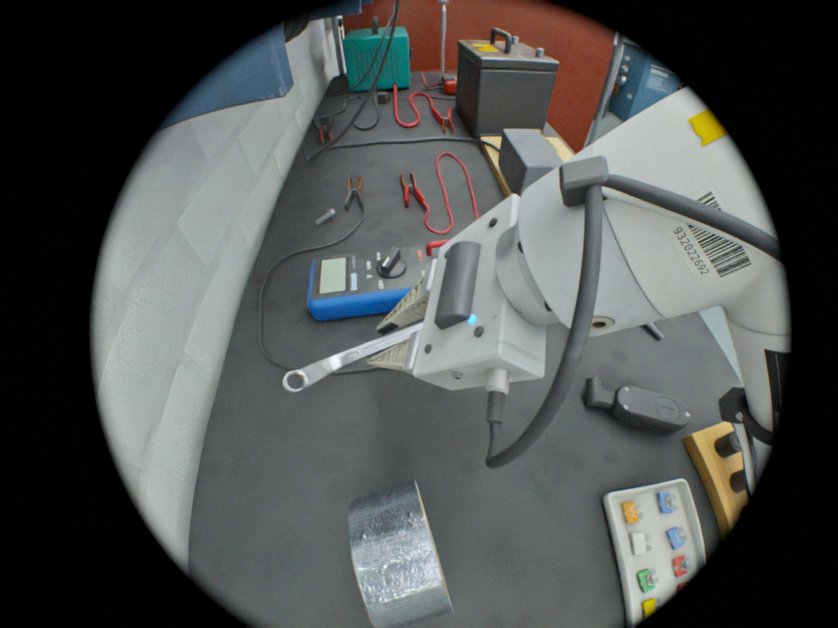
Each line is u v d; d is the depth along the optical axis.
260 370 0.344
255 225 0.496
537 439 0.097
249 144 0.475
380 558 0.169
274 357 0.354
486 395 0.331
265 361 0.351
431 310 0.205
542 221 0.113
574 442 0.302
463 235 0.209
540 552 0.247
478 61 0.563
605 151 0.096
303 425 0.309
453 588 0.231
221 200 0.395
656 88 2.790
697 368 0.351
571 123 1.354
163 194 0.279
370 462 0.290
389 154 0.644
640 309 0.106
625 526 0.253
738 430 0.114
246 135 0.463
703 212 0.070
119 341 0.220
